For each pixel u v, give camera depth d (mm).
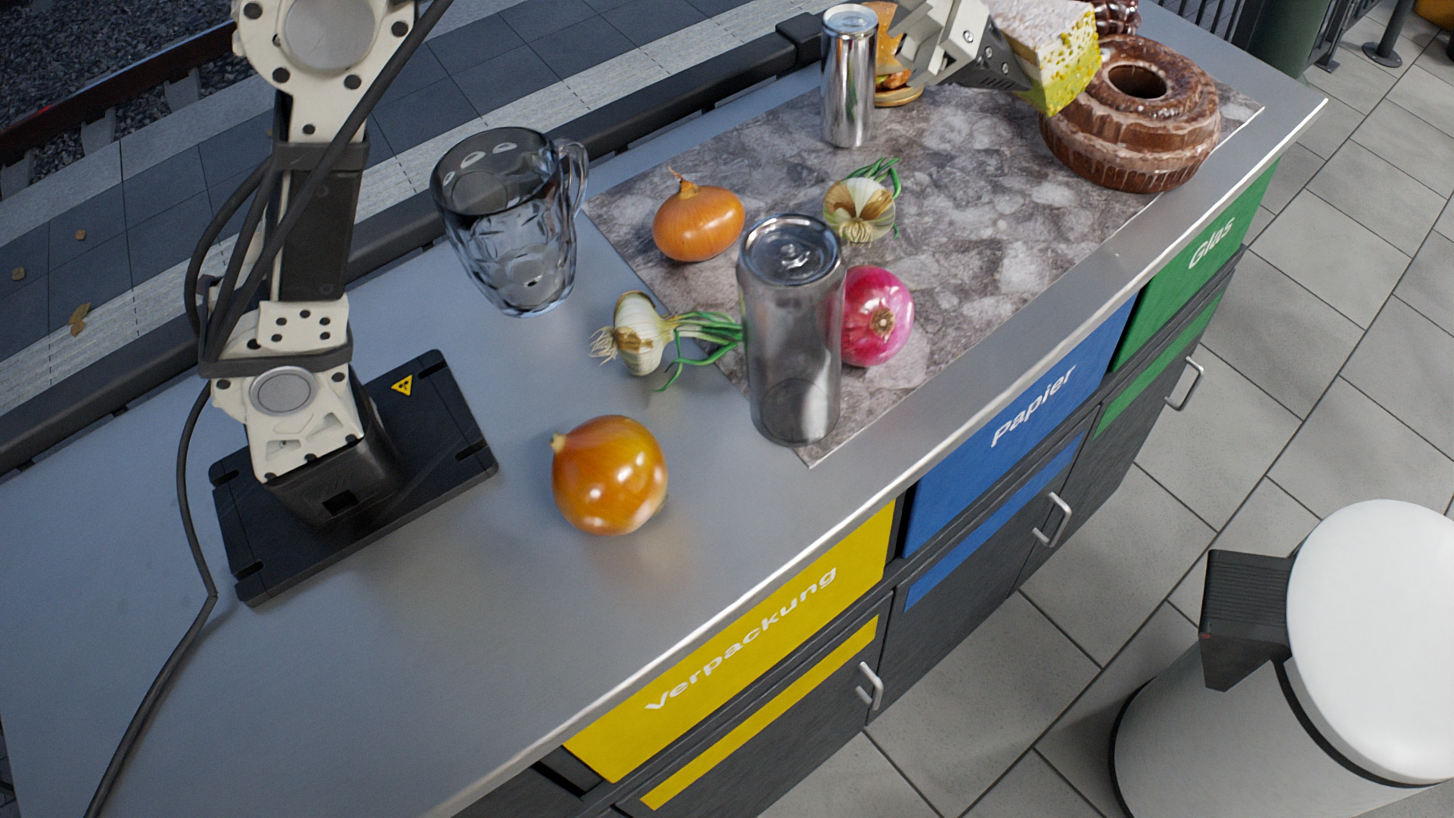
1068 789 1218
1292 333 1949
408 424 565
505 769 411
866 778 1239
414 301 664
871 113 799
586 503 478
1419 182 2397
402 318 650
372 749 407
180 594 458
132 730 379
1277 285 2068
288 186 370
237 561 473
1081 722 1303
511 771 416
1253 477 1658
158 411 563
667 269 697
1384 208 2300
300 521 489
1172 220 756
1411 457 1673
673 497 548
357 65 360
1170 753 1028
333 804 379
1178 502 1621
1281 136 857
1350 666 735
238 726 402
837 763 1258
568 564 508
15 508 479
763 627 610
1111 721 1302
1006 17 550
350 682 435
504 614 479
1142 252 725
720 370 627
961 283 692
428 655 454
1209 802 948
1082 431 959
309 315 410
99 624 430
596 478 479
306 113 356
